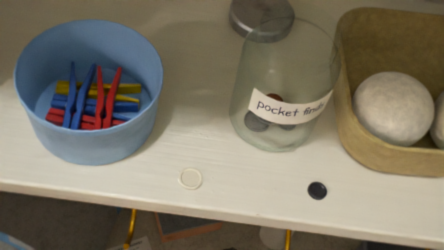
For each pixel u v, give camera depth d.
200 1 0.568
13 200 0.868
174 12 0.553
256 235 0.934
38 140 0.447
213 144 0.468
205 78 0.509
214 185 0.445
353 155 0.470
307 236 0.945
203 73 0.512
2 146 0.440
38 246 0.829
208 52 0.528
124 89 0.475
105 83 0.472
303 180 0.459
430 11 0.607
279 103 0.410
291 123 0.431
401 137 0.443
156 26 0.539
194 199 0.435
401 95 0.435
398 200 0.460
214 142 0.469
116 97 0.464
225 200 0.438
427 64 0.553
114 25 0.456
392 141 0.447
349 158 0.478
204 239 0.917
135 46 0.462
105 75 0.491
